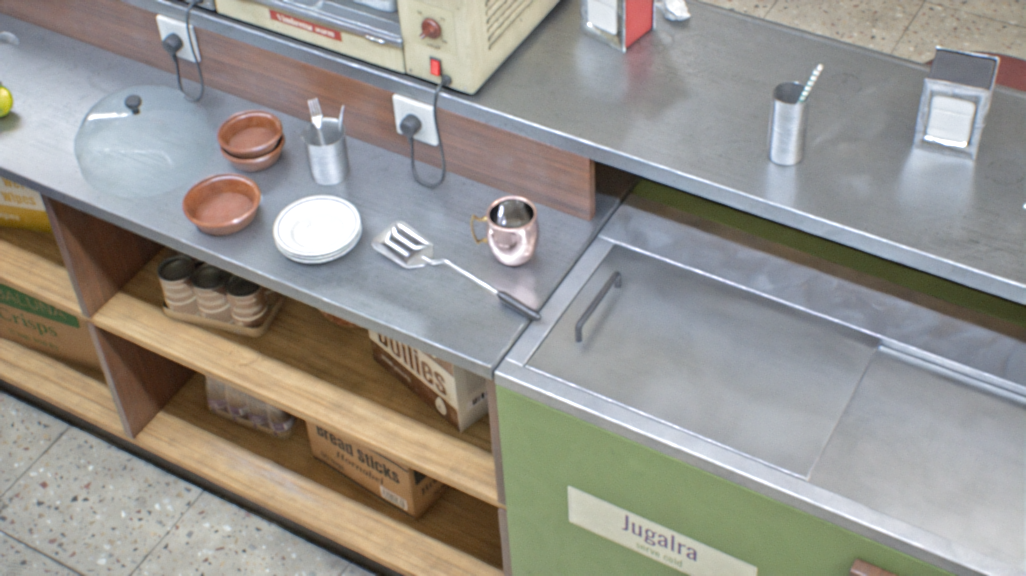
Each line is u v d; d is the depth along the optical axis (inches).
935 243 89.91
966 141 94.42
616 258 101.42
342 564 126.36
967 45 173.00
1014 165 94.53
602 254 101.69
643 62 104.15
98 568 127.35
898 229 90.94
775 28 106.19
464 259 101.19
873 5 179.56
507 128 101.50
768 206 93.50
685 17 106.89
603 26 105.06
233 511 130.90
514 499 103.15
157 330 119.11
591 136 98.72
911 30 175.61
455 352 95.19
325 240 102.07
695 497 91.86
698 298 98.35
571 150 99.59
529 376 94.19
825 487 87.70
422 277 100.16
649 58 104.45
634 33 105.12
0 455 136.78
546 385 93.58
